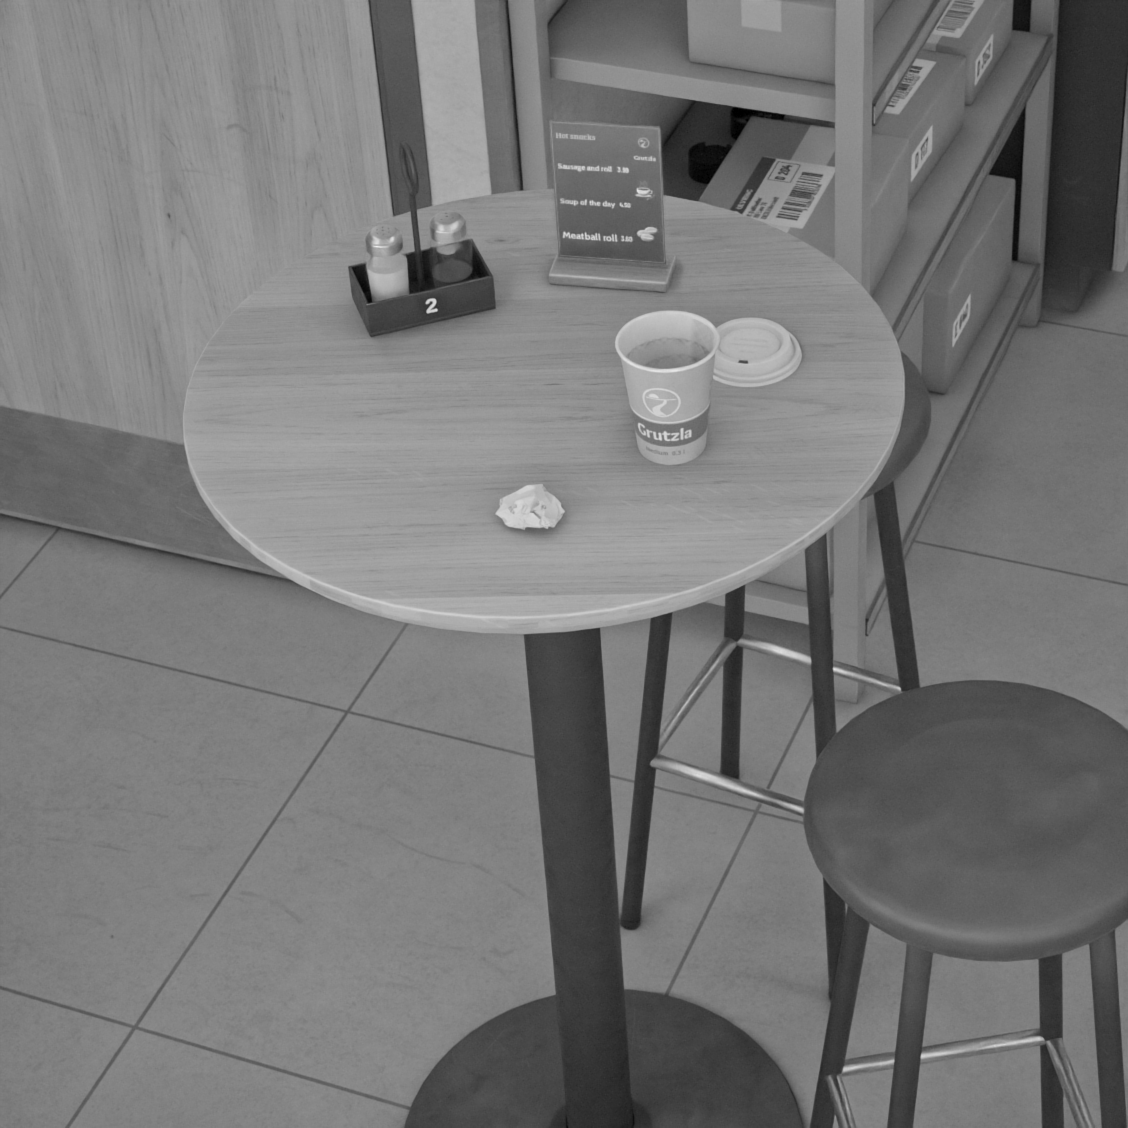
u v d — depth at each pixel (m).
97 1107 3.268
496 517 2.345
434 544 2.322
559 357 2.524
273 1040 3.333
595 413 2.453
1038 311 4.396
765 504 2.337
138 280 3.754
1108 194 4.265
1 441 4.063
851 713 3.723
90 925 3.500
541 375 2.503
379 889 3.519
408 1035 3.327
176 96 3.528
